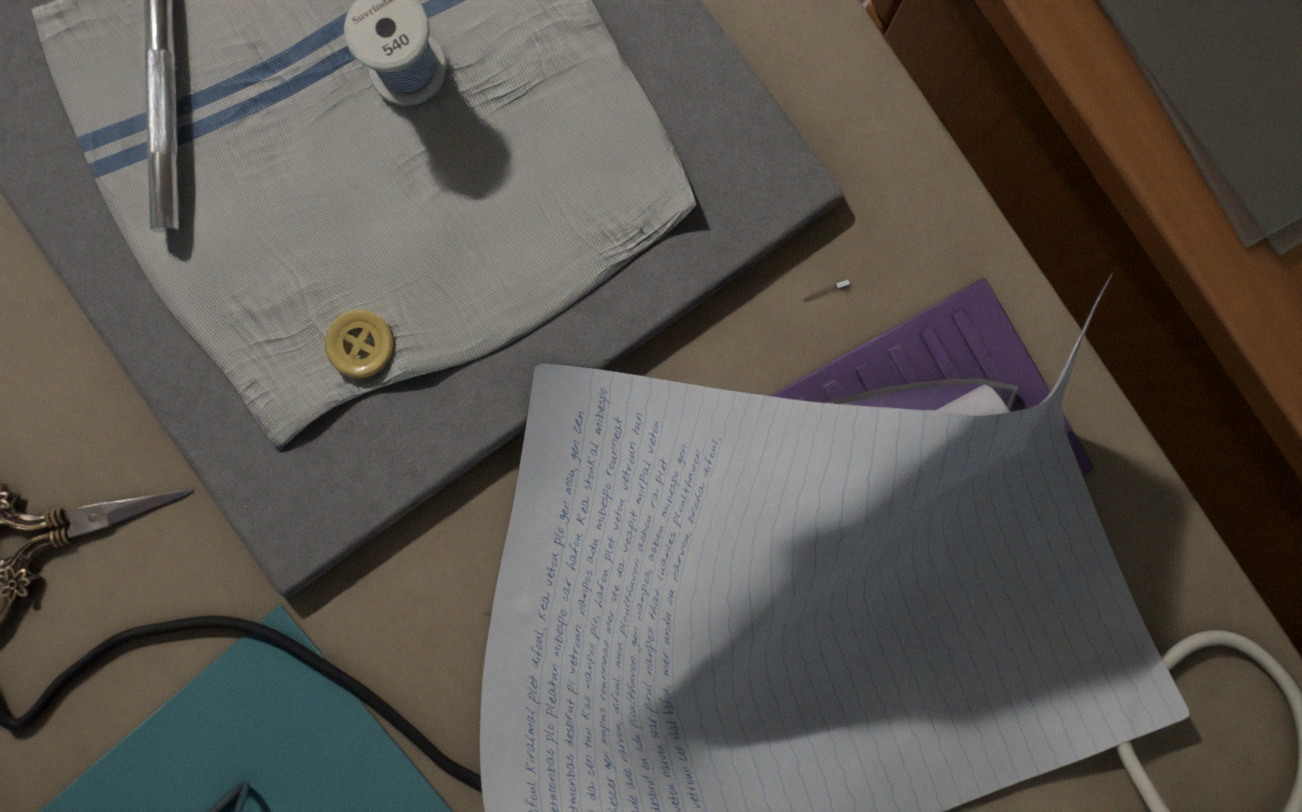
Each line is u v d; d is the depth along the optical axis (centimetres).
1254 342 46.7
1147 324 54.8
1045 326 50.8
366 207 49.9
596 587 49.4
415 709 49.9
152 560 50.4
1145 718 48.7
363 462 49.4
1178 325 52.2
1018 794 49.6
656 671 46.7
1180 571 50.1
